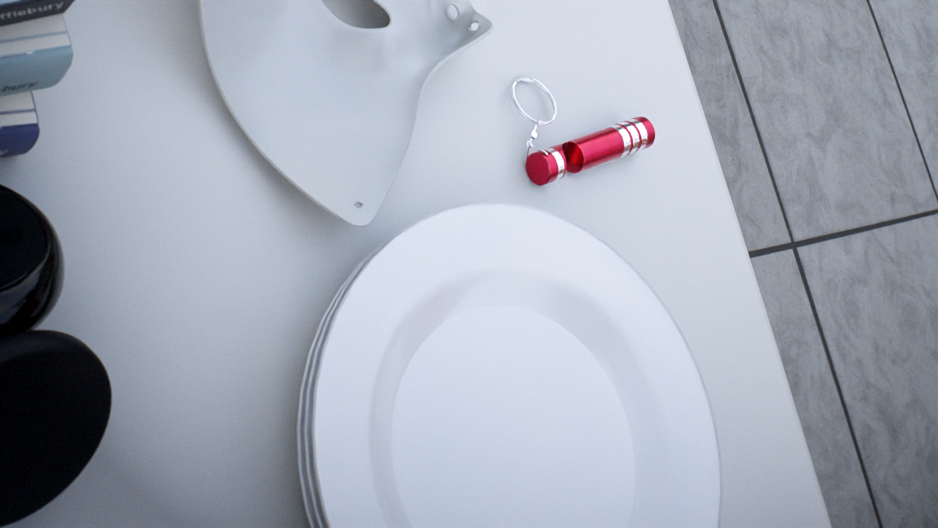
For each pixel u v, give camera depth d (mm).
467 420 470
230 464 416
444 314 483
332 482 410
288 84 497
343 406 426
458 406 470
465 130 552
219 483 410
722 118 1895
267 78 490
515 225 512
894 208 2108
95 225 420
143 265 426
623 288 538
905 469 1849
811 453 1724
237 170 468
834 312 1887
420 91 518
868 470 1791
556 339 516
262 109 482
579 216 576
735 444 581
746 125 1927
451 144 543
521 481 474
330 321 442
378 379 443
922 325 2030
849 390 1836
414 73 526
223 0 467
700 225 628
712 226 633
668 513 505
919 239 2125
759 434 594
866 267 1989
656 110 641
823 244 1937
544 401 498
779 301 1813
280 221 471
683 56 675
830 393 1805
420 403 460
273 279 459
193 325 430
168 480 399
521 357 500
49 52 378
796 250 1889
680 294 598
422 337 472
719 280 620
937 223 2184
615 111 620
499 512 462
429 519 441
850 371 1856
